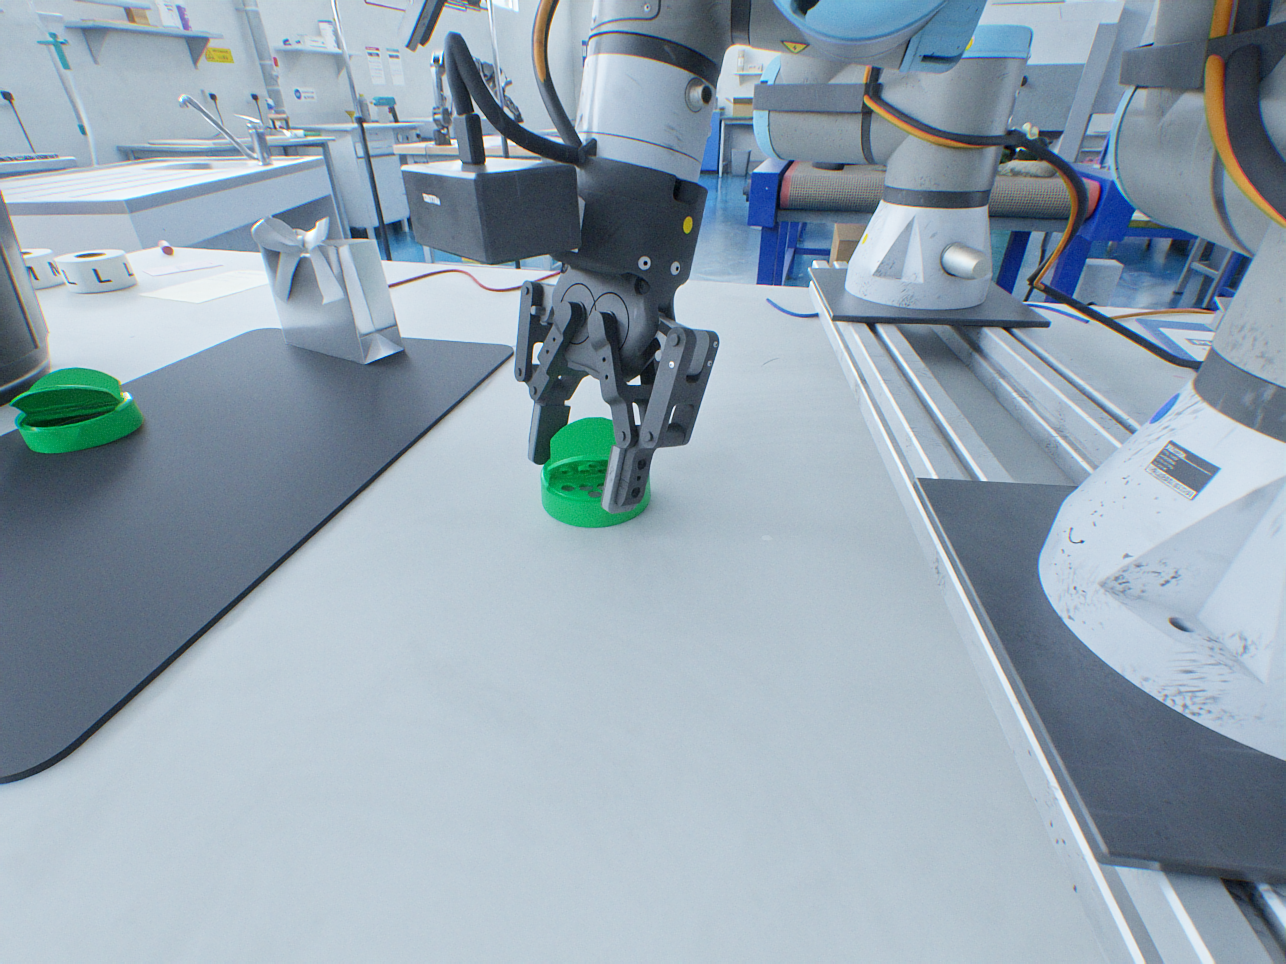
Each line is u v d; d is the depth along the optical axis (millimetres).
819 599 296
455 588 303
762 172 1948
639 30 255
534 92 8999
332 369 542
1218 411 181
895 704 244
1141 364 557
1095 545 207
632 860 194
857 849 197
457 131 251
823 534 340
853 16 151
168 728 236
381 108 5378
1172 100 232
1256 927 149
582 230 280
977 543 257
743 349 594
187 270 876
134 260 937
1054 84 2149
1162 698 189
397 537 339
